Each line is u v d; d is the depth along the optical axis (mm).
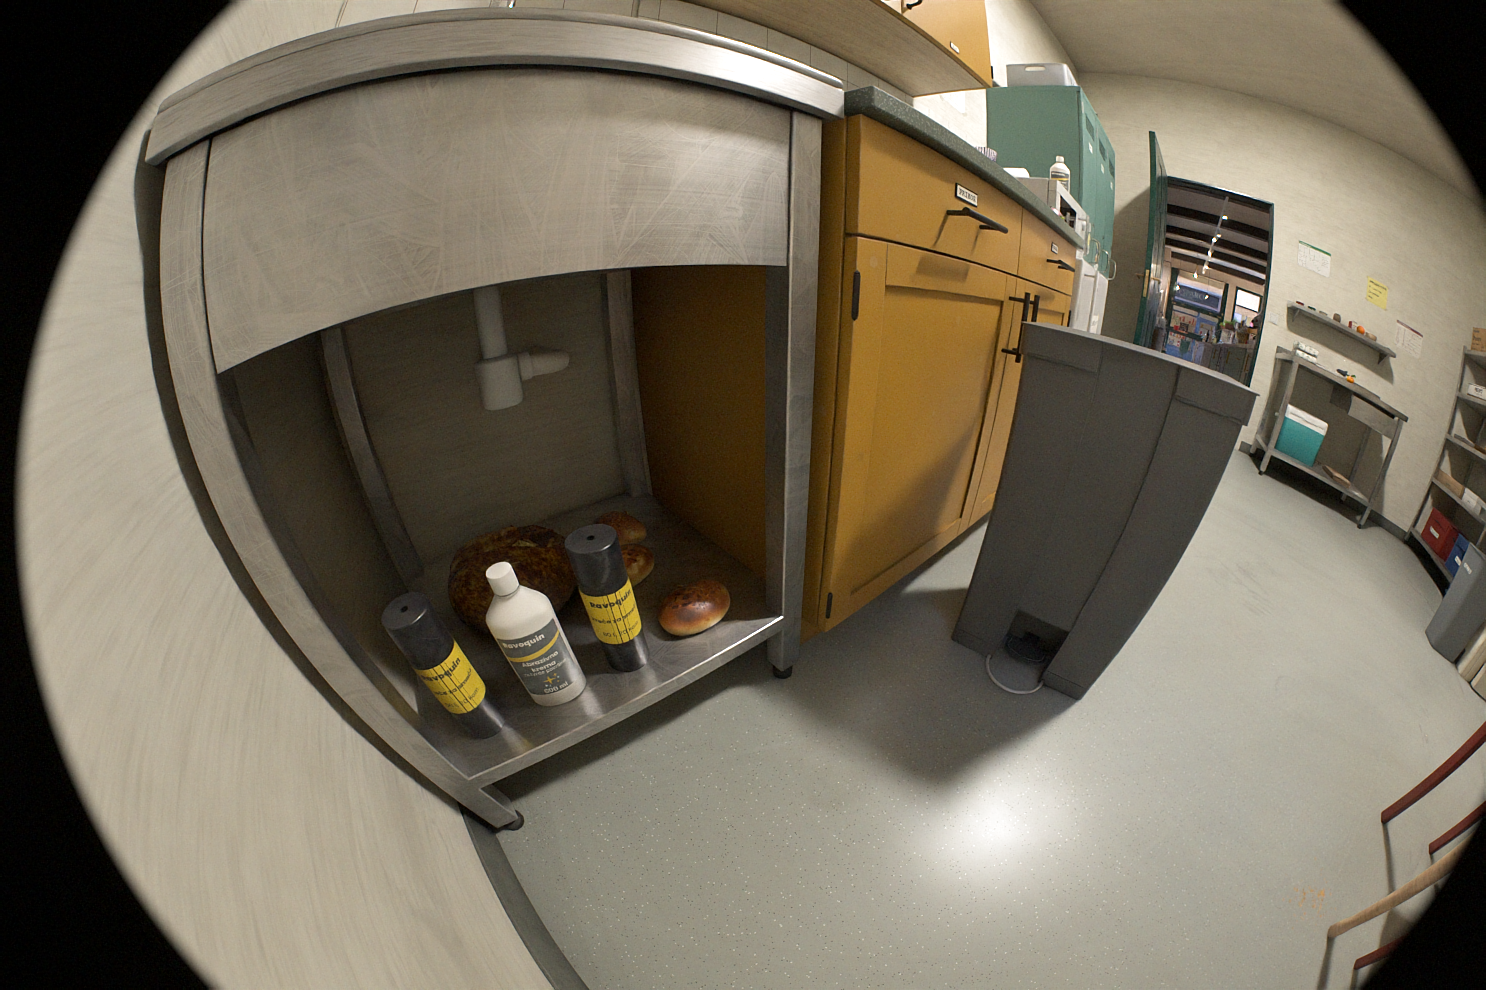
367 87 84
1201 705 568
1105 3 708
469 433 694
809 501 615
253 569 153
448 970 109
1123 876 333
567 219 241
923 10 509
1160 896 277
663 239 297
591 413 862
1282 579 872
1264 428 1943
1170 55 881
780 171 329
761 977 287
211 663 90
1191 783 430
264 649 159
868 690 712
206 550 116
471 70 139
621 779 539
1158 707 594
